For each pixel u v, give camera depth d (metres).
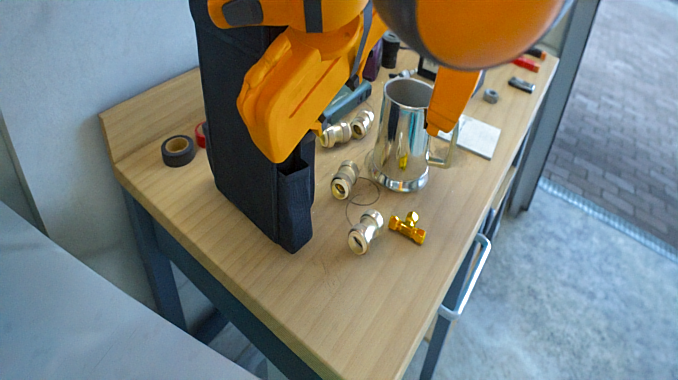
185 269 0.647
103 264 0.669
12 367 0.312
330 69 0.341
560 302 1.536
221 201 0.556
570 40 1.432
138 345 0.347
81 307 0.367
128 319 0.365
